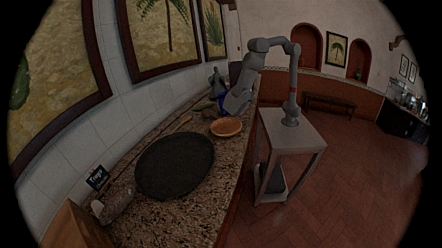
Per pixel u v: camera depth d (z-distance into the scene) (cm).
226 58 171.6
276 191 94.8
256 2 153.1
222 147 49.9
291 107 60.3
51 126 15.1
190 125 68.1
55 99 15.7
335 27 112.2
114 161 47.1
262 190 81.7
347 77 160.8
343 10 72.1
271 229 81.6
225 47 162.9
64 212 11.6
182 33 74.2
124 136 52.5
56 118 16.9
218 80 90.3
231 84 102.5
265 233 79.8
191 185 36.1
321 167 121.1
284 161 143.5
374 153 99.6
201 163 43.5
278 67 234.7
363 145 123.0
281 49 206.1
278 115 78.2
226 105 50.4
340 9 75.2
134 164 46.4
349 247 34.7
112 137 45.7
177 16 62.5
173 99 86.6
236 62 91.9
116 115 46.5
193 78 106.4
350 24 83.9
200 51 101.3
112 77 39.9
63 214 10.9
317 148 50.5
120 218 25.5
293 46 38.2
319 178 109.9
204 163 43.4
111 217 22.6
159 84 70.6
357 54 124.1
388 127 106.7
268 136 62.0
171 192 34.3
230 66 92.6
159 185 36.6
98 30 23.3
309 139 54.3
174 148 52.3
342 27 101.7
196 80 111.8
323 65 182.1
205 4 88.2
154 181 38.1
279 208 96.5
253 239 77.5
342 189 86.8
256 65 38.7
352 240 38.1
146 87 61.4
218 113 76.1
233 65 92.8
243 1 159.8
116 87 43.4
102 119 39.5
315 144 50.6
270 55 225.0
